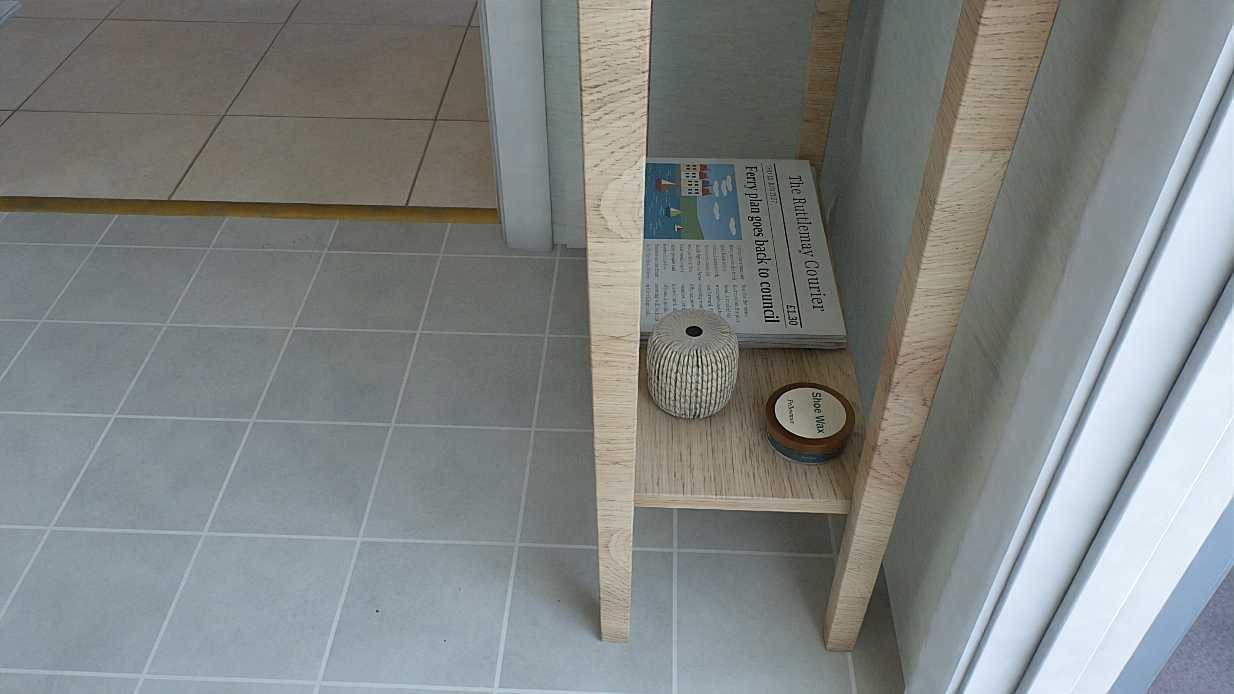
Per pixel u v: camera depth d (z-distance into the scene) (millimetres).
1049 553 598
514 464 1046
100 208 1385
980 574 642
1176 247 447
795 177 1074
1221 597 929
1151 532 562
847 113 1184
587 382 1136
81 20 1832
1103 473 549
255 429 1082
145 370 1150
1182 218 437
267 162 1477
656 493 786
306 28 1808
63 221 1366
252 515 996
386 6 1877
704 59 1146
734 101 1180
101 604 921
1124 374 500
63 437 1073
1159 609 631
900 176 930
